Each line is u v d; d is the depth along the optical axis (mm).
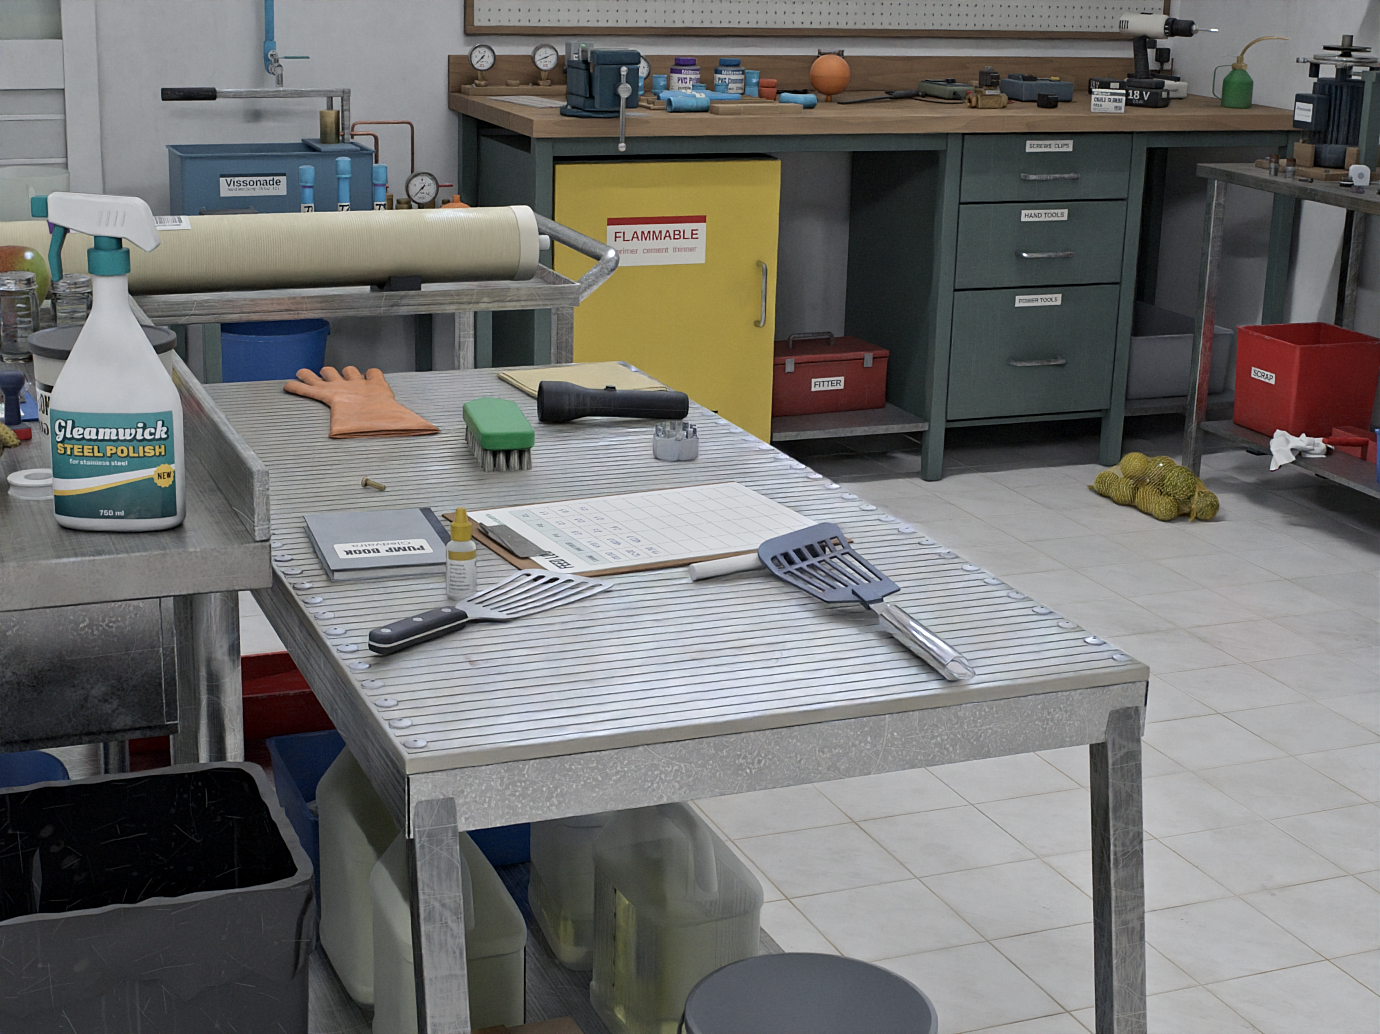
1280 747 3590
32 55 4699
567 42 5138
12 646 1686
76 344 1666
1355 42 5194
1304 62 4877
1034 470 5349
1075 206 5155
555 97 5064
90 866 1669
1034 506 5022
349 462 2195
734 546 1934
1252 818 3301
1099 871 1693
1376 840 3232
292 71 4983
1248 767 3501
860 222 5518
